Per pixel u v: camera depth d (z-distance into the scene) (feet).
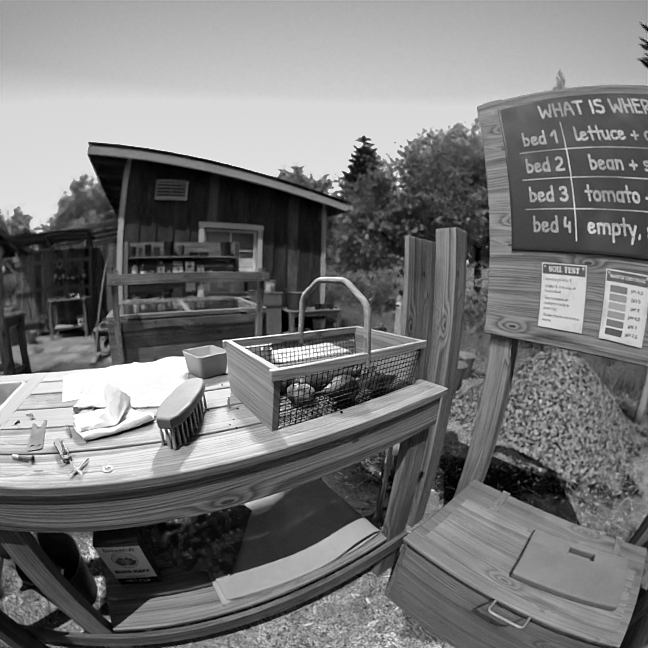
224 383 2.419
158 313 5.740
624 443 3.885
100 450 1.203
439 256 3.133
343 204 16.485
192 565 1.976
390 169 33.755
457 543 1.980
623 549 0.972
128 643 0.891
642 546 0.854
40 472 0.826
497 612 1.195
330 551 2.361
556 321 2.242
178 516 1.198
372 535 2.571
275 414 1.637
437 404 2.378
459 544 1.962
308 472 1.652
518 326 2.632
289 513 2.918
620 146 1.230
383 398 2.205
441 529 2.207
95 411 1.475
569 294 2.096
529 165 2.200
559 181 1.960
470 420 6.904
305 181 56.511
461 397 8.578
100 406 1.641
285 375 1.579
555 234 2.133
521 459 4.937
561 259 2.135
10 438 0.946
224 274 6.062
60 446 1.048
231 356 2.137
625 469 3.300
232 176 12.554
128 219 10.952
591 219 1.759
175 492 1.183
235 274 6.205
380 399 2.186
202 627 1.322
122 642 0.859
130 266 11.231
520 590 1.215
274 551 2.343
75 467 0.953
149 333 5.677
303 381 2.128
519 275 2.571
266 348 2.818
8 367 5.519
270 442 1.540
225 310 6.634
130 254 11.133
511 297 2.680
